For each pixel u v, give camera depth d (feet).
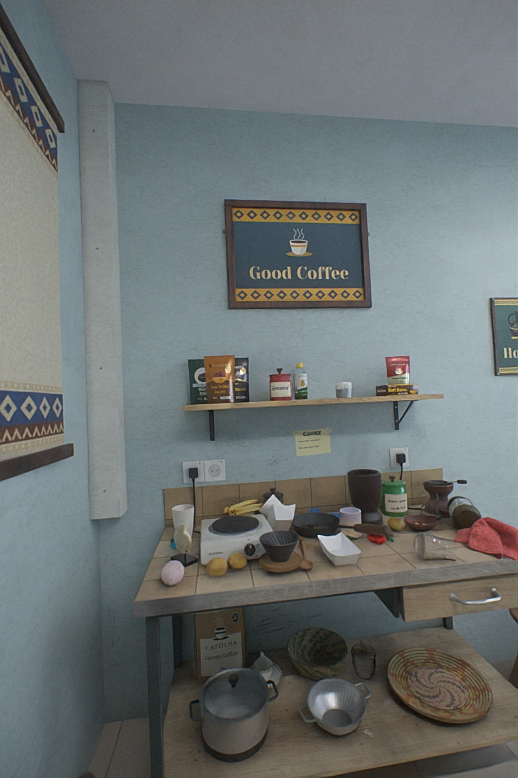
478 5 3.855
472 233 5.491
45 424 3.258
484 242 5.512
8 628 2.615
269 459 4.951
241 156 5.066
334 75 4.610
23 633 2.806
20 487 2.848
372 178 5.312
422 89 4.882
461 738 3.440
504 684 4.052
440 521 4.469
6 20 2.813
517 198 5.617
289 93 4.849
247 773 3.206
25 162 3.095
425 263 5.370
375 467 5.145
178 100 4.880
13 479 2.756
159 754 3.021
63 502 3.615
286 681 4.239
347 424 5.115
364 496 4.351
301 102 5.004
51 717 3.192
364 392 5.167
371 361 5.199
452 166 5.491
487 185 5.557
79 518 4.005
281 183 5.127
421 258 5.365
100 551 4.621
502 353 5.429
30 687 2.873
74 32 3.942
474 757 3.910
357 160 5.292
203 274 4.932
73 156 4.273
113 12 3.761
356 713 3.671
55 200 3.686
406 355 5.273
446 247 5.425
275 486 4.924
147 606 2.949
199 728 3.675
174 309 4.862
